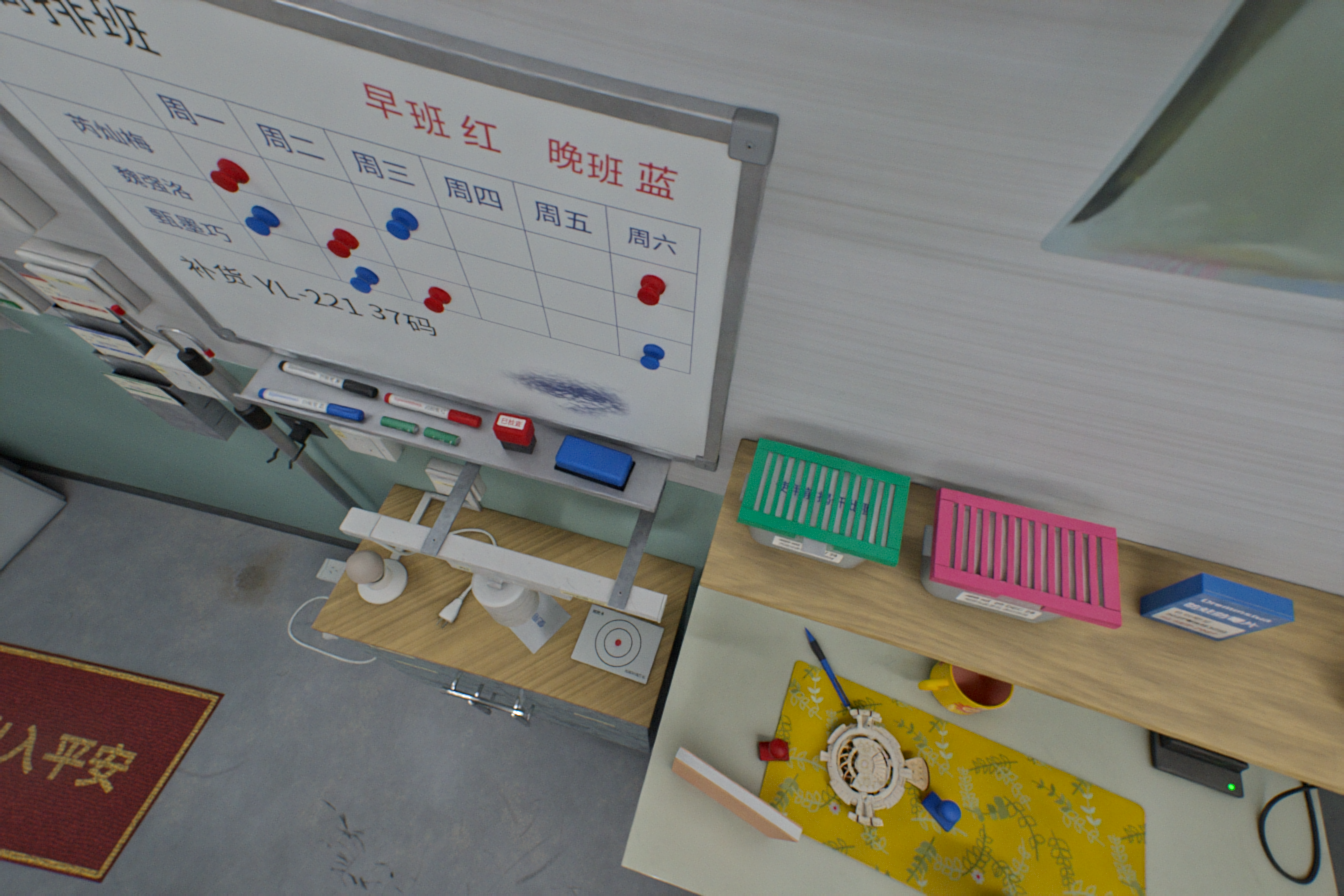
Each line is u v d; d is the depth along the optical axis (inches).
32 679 79.10
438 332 34.00
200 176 28.94
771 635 46.27
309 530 82.63
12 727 77.11
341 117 23.82
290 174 27.12
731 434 35.43
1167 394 24.76
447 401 40.31
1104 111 17.38
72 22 24.16
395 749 76.08
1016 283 22.23
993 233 20.89
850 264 23.31
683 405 33.32
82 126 28.53
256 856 72.08
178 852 72.31
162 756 75.78
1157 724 29.79
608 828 73.15
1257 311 21.12
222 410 52.93
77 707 77.87
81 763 75.60
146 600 82.88
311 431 52.51
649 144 20.89
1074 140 18.10
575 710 57.16
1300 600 32.35
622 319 28.70
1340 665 31.19
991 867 41.02
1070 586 28.38
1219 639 31.14
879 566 32.32
